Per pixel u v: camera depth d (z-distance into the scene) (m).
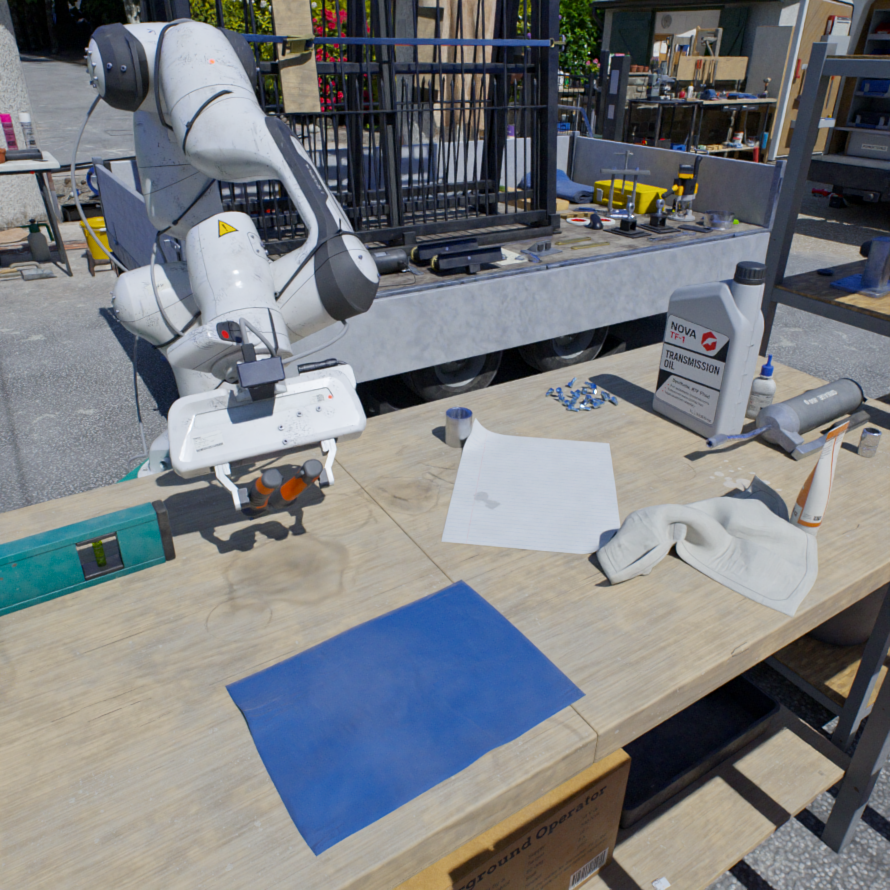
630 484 0.983
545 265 3.044
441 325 2.815
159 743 0.608
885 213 7.288
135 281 1.078
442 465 1.020
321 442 0.759
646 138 9.514
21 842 0.531
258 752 0.600
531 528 0.887
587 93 10.026
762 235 3.687
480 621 0.742
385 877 0.530
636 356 1.396
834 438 0.816
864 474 1.015
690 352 1.088
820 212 7.283
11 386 3.322
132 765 0.589
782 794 1.327
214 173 0.886
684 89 9.846
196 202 1.070
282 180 0.845
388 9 2.887
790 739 1.434
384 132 3.030
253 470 1.000
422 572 0.811
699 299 1.050
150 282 1.081
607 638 0.724
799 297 1.470
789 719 1.477
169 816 0.550
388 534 0.873
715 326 1.036
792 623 0.758
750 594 0.784
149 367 3.541
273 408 0.753
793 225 1.467
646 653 0.707
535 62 3.388
